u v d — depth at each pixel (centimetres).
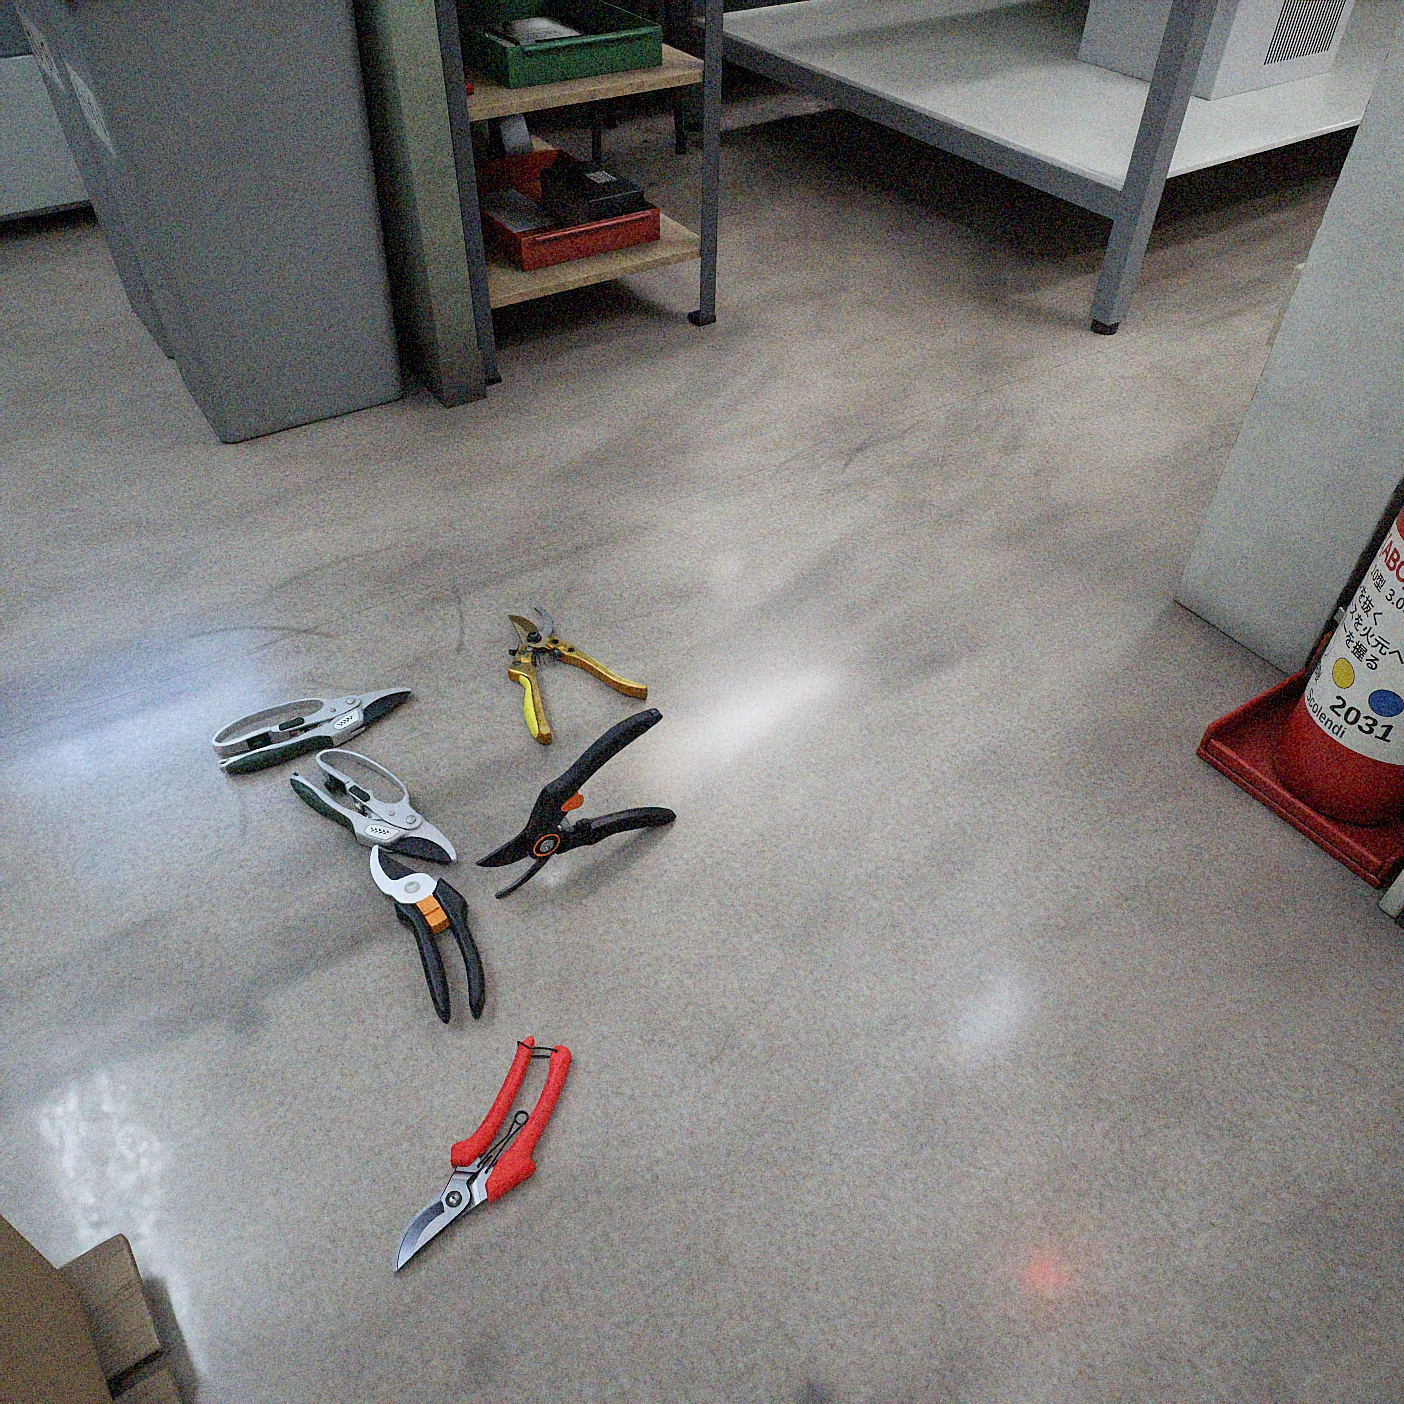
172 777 111.9
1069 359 180.9
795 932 99.9
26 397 165.8
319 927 99.3
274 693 120.9
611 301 193.3
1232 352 183.9
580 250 173.4
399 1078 89.1
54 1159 83.9
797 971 97.0
